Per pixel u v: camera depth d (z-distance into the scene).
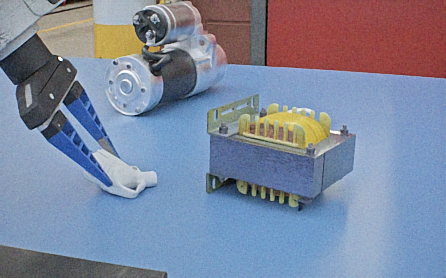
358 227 0.613
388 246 0.572
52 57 0.668
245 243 0.579
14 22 0.592
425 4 1.791
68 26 8.850
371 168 0.779
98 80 1.277
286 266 0.537
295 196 0.657
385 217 0.636
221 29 1.954
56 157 0.808
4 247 0.479
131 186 0.695
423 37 1.817
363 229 0.609
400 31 1.829
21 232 0.591
